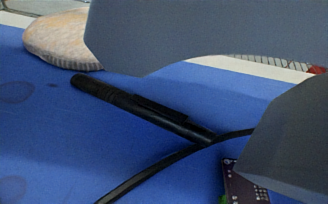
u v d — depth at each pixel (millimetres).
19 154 132
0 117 149
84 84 167
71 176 126
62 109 162
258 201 122
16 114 153
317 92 95
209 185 135
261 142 95
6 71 183
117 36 51
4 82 173
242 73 232
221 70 231
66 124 152
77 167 131
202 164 145
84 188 123
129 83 194
